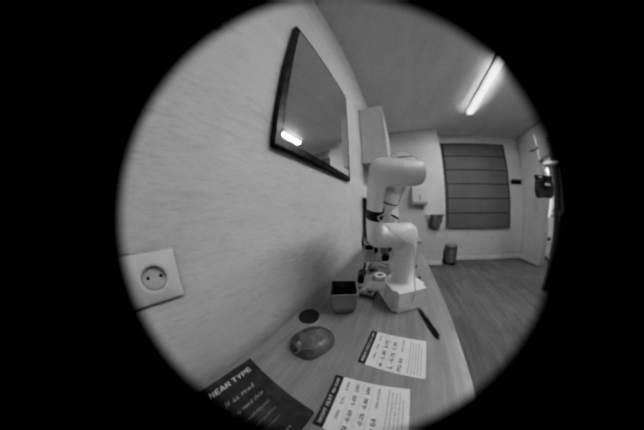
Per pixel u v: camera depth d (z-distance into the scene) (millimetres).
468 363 453
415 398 111
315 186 528
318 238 548
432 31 474
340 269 747
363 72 1101
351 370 191
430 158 2182
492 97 905
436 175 2166
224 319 194
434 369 156
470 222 2112
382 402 117
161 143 103
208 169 188
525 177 1401
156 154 100
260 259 302
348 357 225
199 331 141
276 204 354
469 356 499
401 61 886
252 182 283
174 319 109
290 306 381
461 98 1162
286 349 238
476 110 1267
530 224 1343
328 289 535
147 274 88
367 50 812
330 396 135
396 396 123
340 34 651
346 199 833
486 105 1086
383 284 550
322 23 473
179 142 130
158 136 96
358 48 797
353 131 997
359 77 1179
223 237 221
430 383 130
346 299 360
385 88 1323
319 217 556
